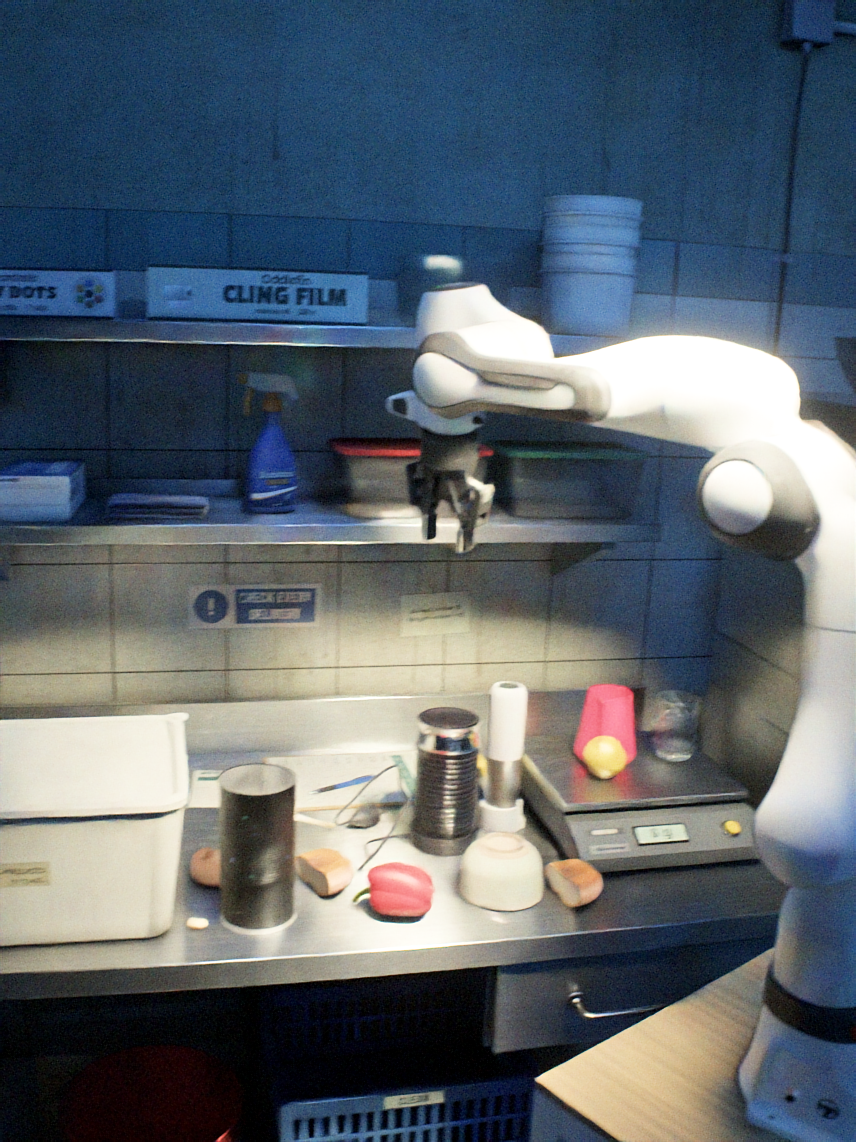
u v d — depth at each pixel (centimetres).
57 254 176.5
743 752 197.3
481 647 208.6
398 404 142.9
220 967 134.5
